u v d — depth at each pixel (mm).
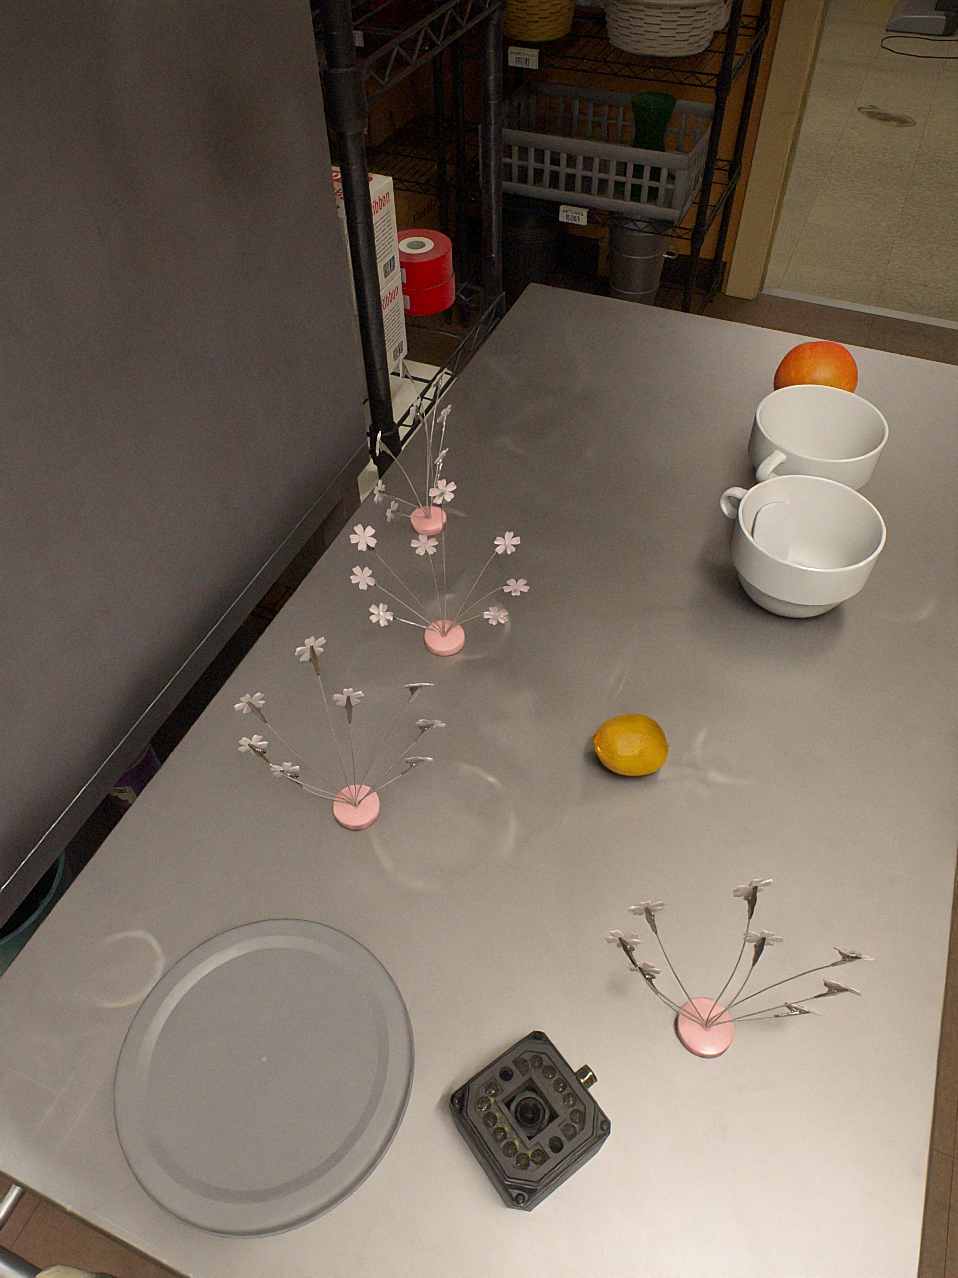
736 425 981
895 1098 547
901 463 935
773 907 626
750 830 665
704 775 696
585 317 1129
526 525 883
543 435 975
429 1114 545
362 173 807
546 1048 523
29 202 501
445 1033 575
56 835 682
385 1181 522
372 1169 466
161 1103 480
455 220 2948
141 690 729
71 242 536
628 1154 529
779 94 2451
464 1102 505
